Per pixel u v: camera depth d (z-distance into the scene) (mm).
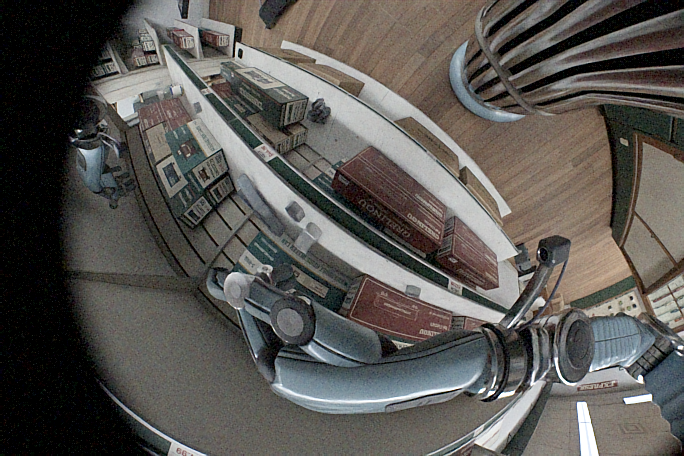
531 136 651
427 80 607
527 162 781
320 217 179
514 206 1058
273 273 79
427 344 58
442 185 569
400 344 242
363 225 208
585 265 1240
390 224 469
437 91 647
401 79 625
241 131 104
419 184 583
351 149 540
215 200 174
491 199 866
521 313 67
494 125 701
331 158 590
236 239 231
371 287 278
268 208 210
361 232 200
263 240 245
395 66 562
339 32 349
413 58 509
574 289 1828
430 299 316
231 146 117
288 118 362
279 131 373
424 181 577
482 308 308
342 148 543
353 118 439
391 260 208
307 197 166
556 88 85
